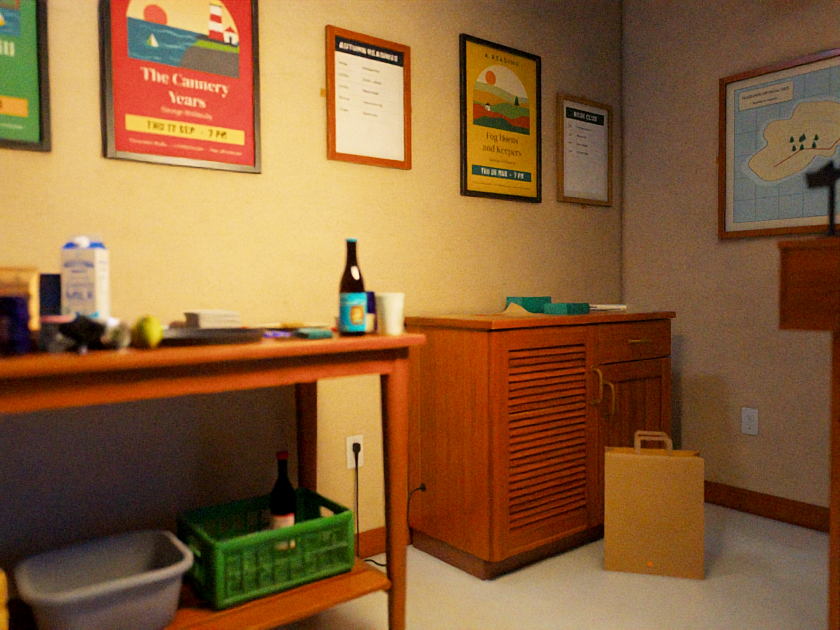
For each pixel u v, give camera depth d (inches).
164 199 78.96
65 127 72.39
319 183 91.58
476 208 109.49
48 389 50.96
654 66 126.93
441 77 104.32
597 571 92.27
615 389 103.01
